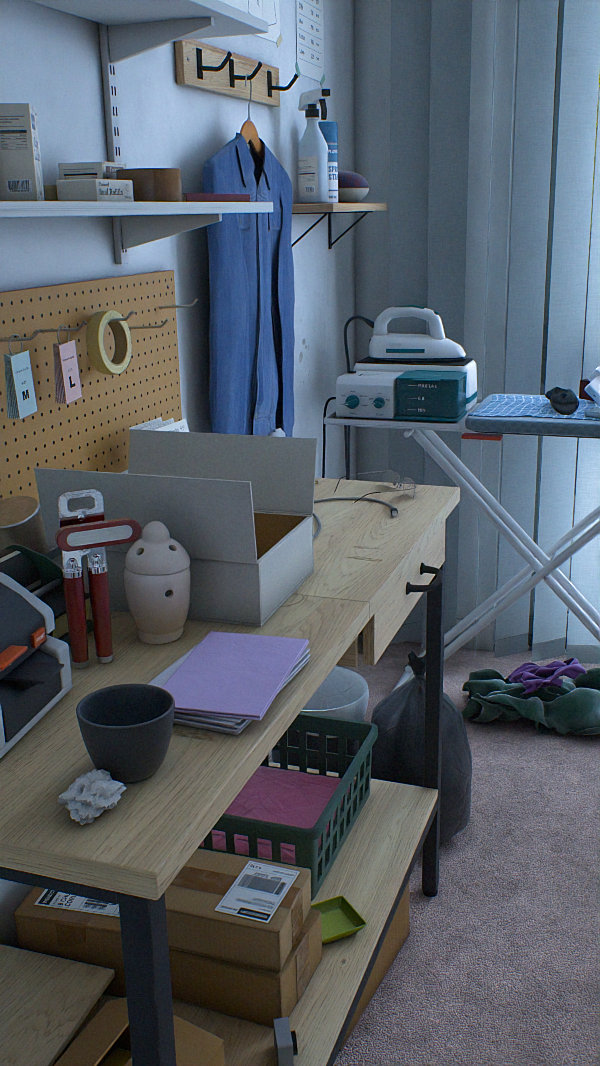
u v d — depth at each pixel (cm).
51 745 102.7
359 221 313.2
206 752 100.8
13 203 115.9
